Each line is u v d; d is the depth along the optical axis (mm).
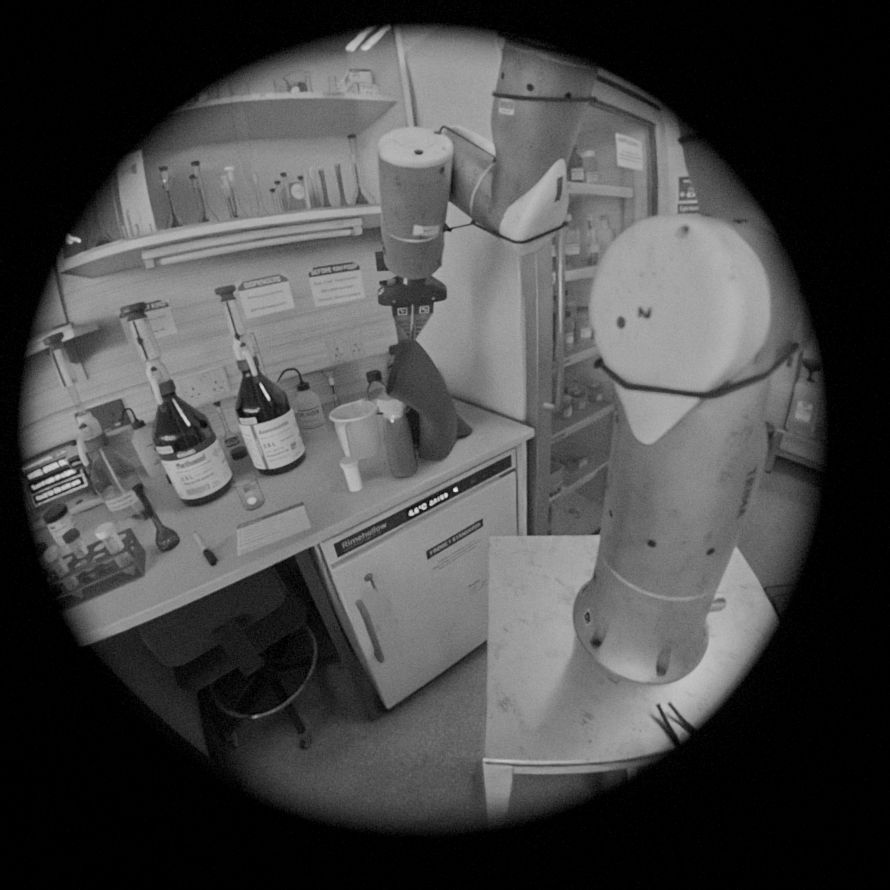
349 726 1098
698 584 275
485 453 874
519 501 1094
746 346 176
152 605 550
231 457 1051
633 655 330
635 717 297
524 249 453
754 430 210
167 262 772
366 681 1243
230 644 783
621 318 234
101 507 874
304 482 862
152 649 671
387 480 819
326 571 933
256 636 920
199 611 722
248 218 790
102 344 940
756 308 167
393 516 829
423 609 998
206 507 815
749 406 201
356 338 1312
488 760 291
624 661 336
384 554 852
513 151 361
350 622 876
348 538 778
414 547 900
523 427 966
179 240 743
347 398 1400
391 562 873
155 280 970
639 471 269
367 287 1340
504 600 453
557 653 377
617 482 299
